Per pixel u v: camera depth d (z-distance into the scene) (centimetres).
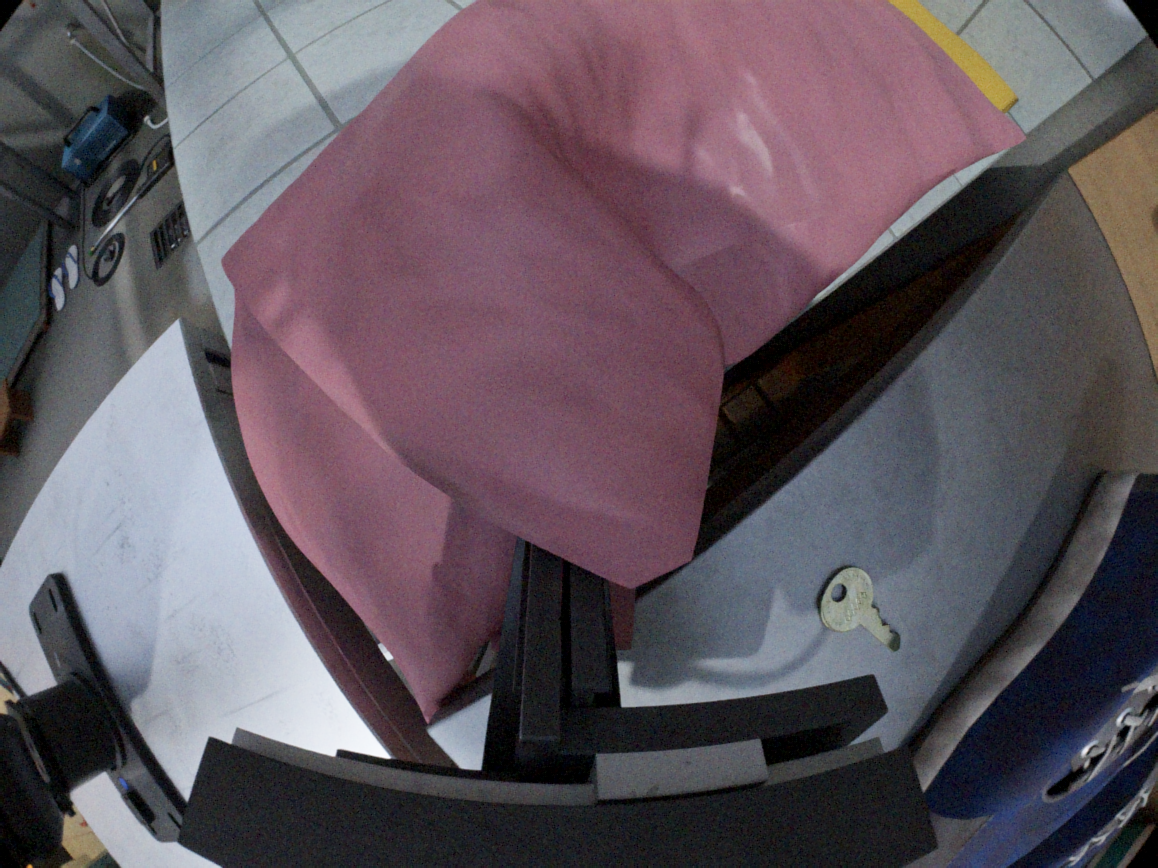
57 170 85.7
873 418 14.2
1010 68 15.6
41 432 90.9
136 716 14.8
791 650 13.4
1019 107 17.5
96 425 16.2
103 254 93.4
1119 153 10.4
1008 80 16.6
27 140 58.0
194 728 15.1
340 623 19.1
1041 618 12.2
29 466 89.5
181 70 17.3
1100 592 9.9
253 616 15.9
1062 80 11.7
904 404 14.3
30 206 67.9
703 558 13.6
